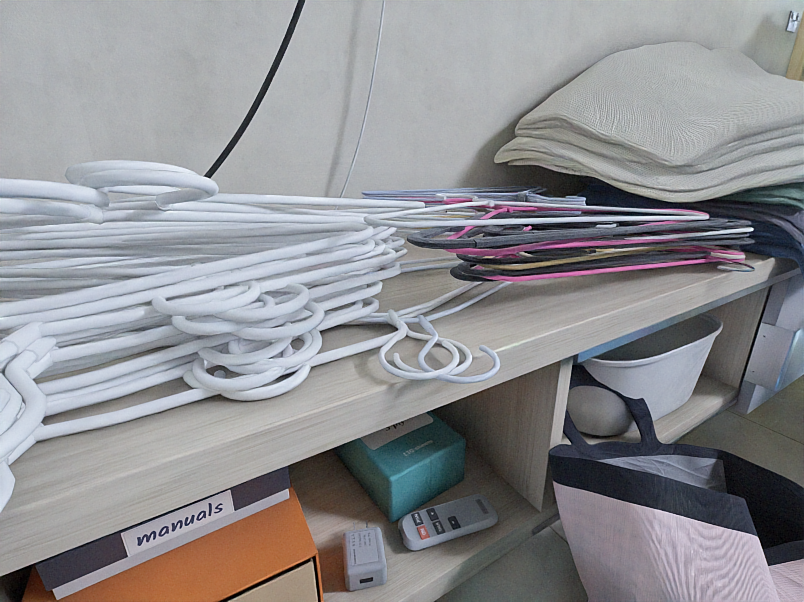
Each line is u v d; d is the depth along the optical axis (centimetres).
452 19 59.4
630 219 35.4
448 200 50.5
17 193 15.0
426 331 31.0
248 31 47.0
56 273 28.3
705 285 43.2
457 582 39.8
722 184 49.2
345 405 23.5
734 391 65.9
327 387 24.7
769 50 107.1
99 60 41.2
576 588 57.3
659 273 45.5
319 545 41.1
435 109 62.1
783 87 71.7
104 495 18.1
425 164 64.0
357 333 31.8
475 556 40.1
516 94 69.1
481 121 67.1
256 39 47.6
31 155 40.7
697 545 32.5
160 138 45.7
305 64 51.1
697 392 65.4
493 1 61.9
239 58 47.3
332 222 34.4
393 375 25.8
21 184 15.0
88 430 21.1
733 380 66.6
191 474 19.9
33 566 29.1
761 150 50.8
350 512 44.8
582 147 59.1
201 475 20.2
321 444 23.4
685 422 58.7
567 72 73.6
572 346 33.6
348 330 32.3
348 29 52.5
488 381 29.4
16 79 38.6
